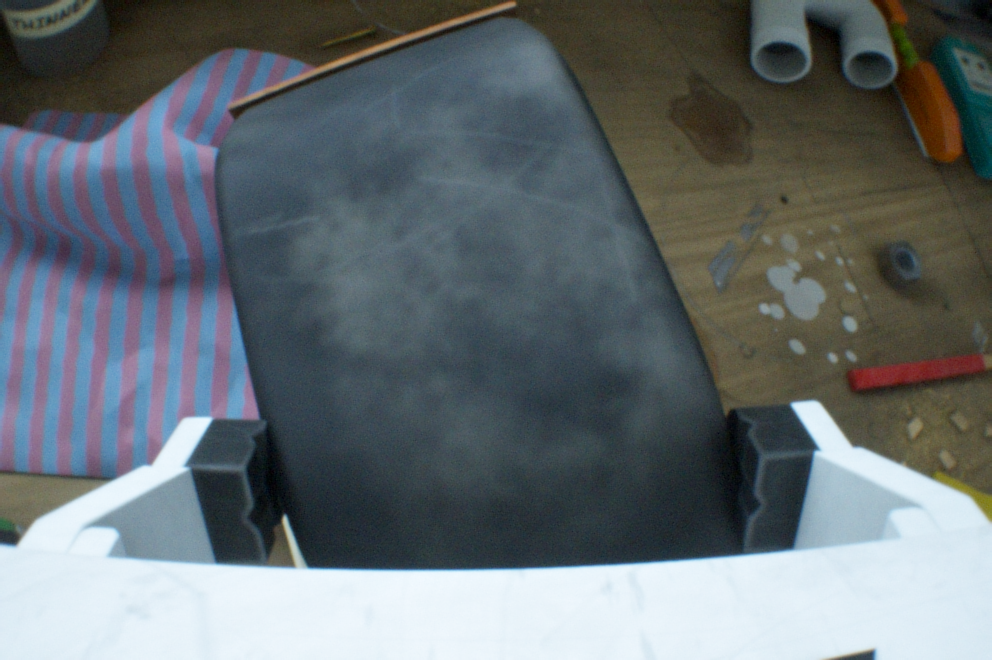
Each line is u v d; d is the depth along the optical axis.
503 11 0.160
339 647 0.062
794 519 0.108
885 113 0.599
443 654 0.061
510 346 0.115
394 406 0.115
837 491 0.100
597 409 0.111
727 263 0.501
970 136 0.600
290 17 0.518
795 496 0.106
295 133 0.135
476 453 0.112
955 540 0.069
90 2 0.436
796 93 0.582
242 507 0.108
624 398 0.111
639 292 0.115
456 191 0.124
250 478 0.108
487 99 0.129
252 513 0.111
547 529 0.113
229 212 0.130
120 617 0.064
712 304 0.487
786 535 0.109
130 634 0.062
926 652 0.055
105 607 0.065
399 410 0.115
